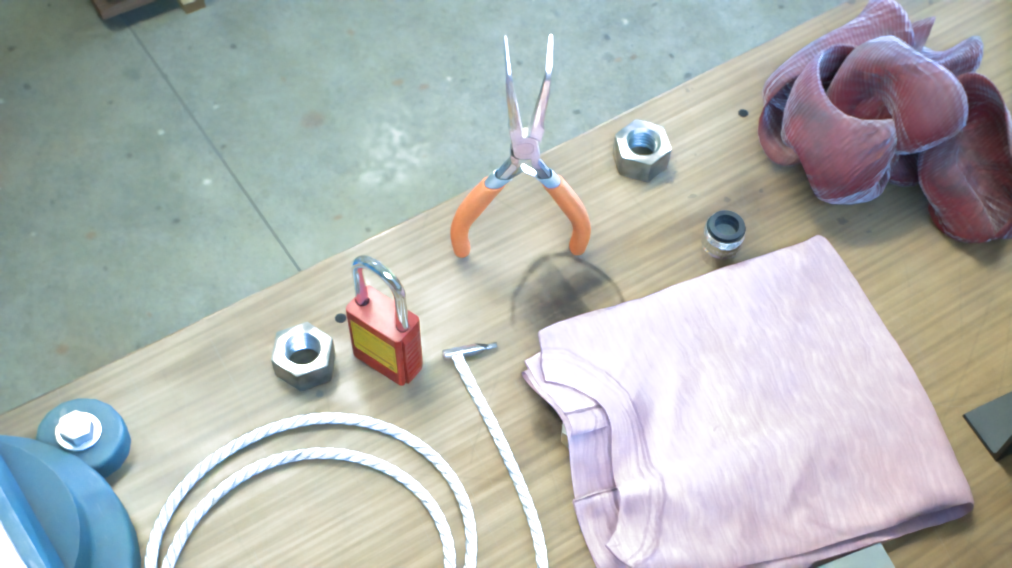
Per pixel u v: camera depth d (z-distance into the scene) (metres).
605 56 1.952
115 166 1.804
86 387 0.675
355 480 0.663
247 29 1.924
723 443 0.674
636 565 0.628
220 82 1.879
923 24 0.790
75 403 0.655
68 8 1.915
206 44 1.907
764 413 0.683
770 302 0.705
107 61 1.880
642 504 0.643
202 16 1.928
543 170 0.661
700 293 0.703
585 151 0.763
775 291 0.709
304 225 1.786
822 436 0.670
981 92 0.746
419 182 1.830
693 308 0.701
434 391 0.688
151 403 0.674
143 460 0.660
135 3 1.893
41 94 1.846
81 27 1.902
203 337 0.692
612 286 0.725
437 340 0.702
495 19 1.967
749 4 2.015
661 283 0.728
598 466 0.659
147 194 1.789
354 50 1.923
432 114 1.883
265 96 1.875
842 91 0.737
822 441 0.669
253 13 1.938
